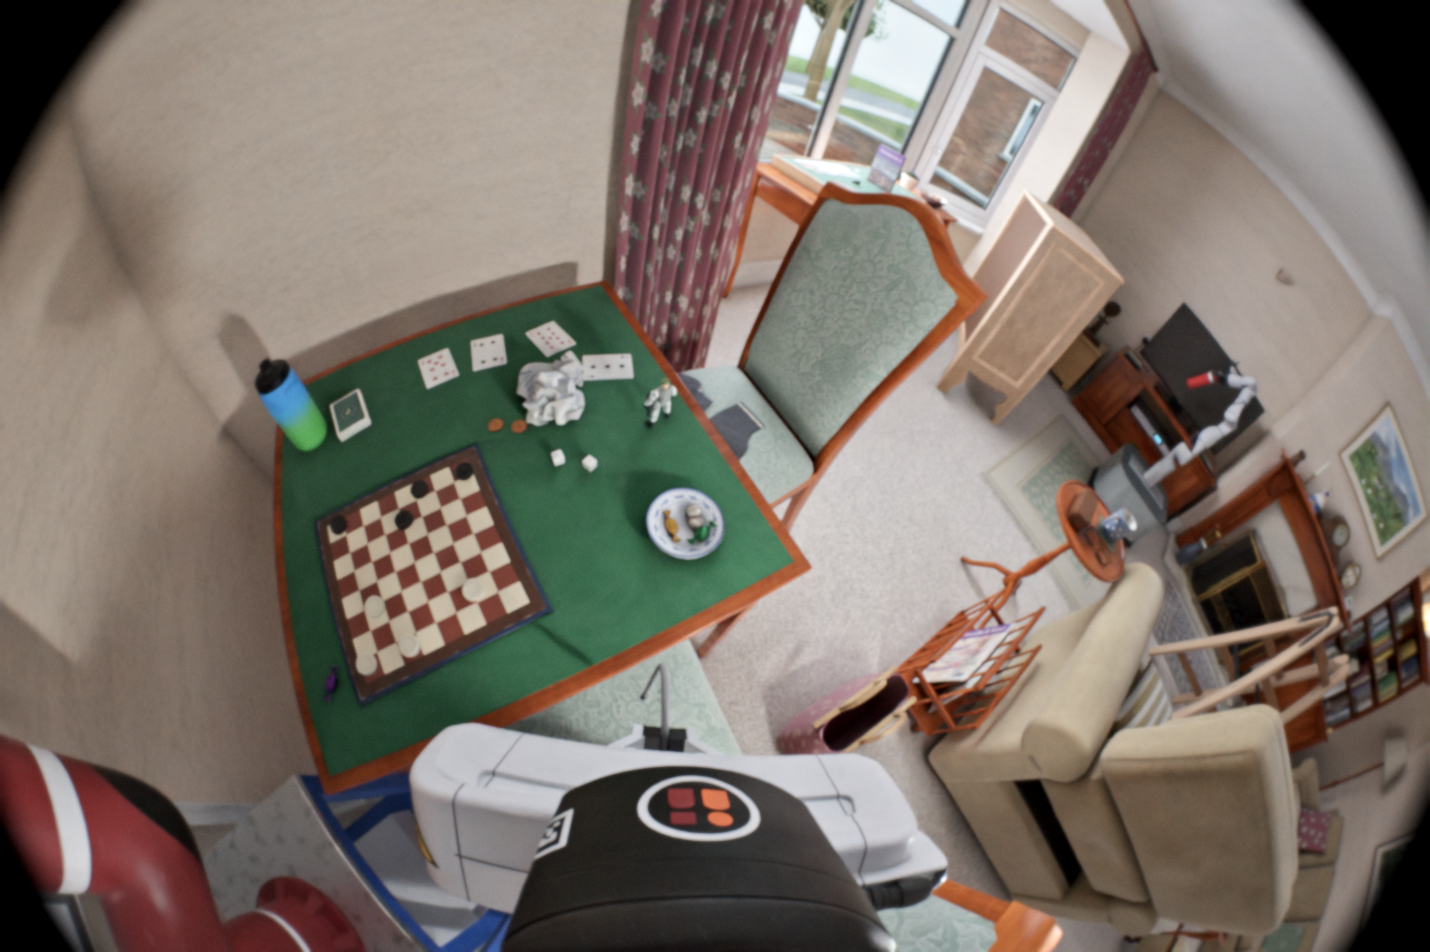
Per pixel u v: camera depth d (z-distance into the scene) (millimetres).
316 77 296
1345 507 702
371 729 408
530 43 479
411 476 584
